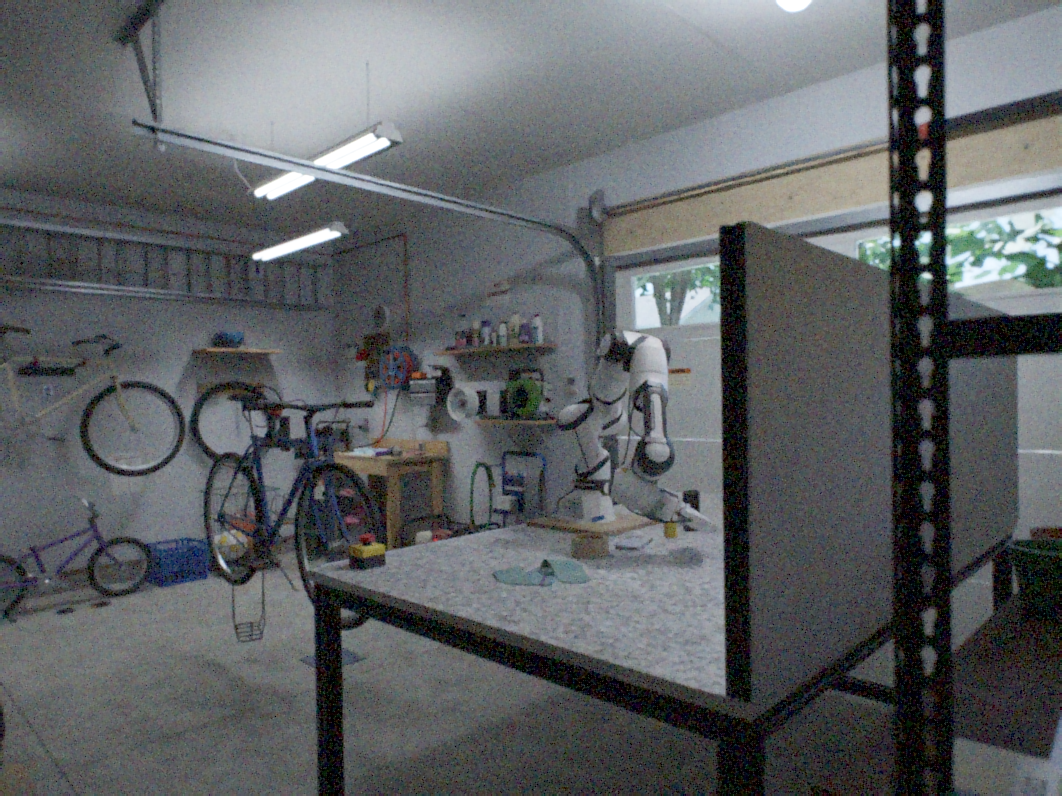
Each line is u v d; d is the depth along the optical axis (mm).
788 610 1060
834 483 1192
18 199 4793
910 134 658
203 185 4736
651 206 4002
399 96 3398
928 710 986
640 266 3999
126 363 5254
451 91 3352
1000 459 2131
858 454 1274
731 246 1003
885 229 3086
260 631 4017
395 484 5025
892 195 642
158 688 3259
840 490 1211
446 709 2988
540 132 3890
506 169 4510
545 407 4488
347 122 3705
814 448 1133
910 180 659
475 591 1588
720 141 3694
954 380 1753
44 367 4889
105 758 2623
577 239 4039
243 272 5876
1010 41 2798
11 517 4757
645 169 4028
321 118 3647
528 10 2662
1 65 3022
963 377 1817
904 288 664
